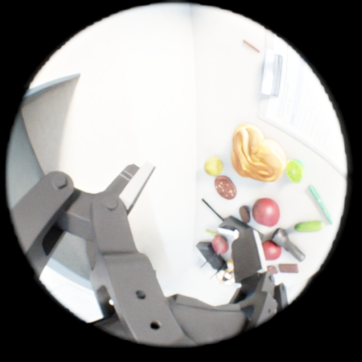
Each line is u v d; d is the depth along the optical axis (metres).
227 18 0.187
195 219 0.759
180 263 0.986
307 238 0.293
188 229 0.774
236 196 0.474
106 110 0.267
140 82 0.284
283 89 0.214
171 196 0.541
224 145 0.421
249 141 0.305
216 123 0.404
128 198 0.057
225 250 0.583
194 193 0.642
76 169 0.274
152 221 0.532
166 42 0.261
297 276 0.349
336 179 0.184
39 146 0.194
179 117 0.406
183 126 0.432
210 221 0.662
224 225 0.506
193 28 0.266
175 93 0.359
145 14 0.182
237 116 0.343
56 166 0.237
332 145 0.170
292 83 0.189
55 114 0.195
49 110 0.182
